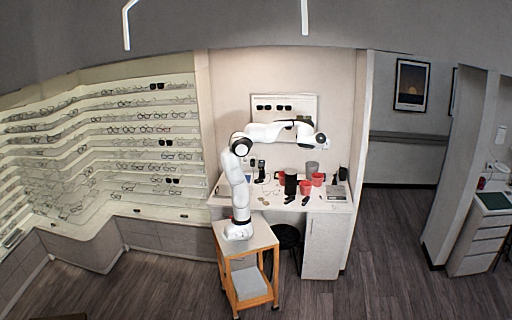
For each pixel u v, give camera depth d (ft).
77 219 7.728
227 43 5.892
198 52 6.512
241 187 5.756
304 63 6.960
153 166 8.231
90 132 7.952
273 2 5.312
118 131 7.614
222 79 7.511
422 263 8.178
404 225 10.164
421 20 4.815
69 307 6.883
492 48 4.547
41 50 5.119
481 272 7.031
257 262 8.171
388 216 10.813
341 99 7.218
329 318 6.886
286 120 5.472
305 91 7.298
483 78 5.049
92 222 8.335
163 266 9.010
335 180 7.627
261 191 7.654
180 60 6.354
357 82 6.639
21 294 6.803
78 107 7.734
